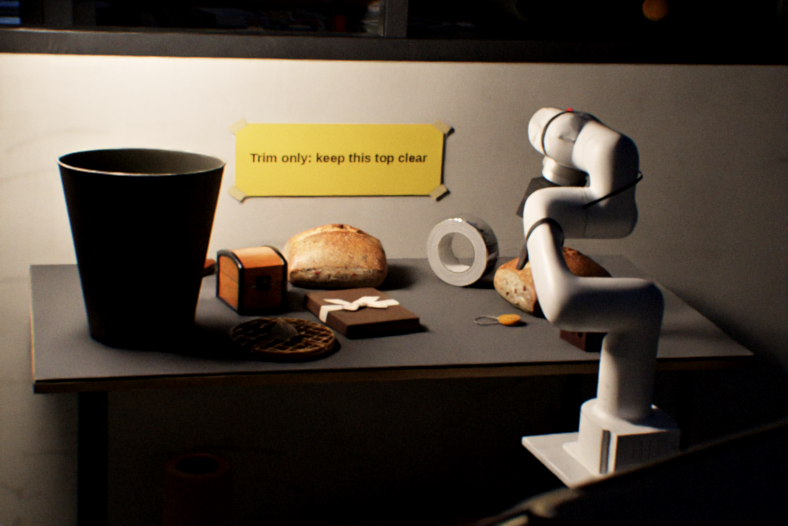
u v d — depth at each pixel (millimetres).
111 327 2521
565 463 2298
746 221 3338
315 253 2868
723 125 3260
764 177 3317
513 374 2563
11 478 3118
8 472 3113
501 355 2587
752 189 3319
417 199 3148
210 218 2530
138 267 2479
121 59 2929
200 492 2967
